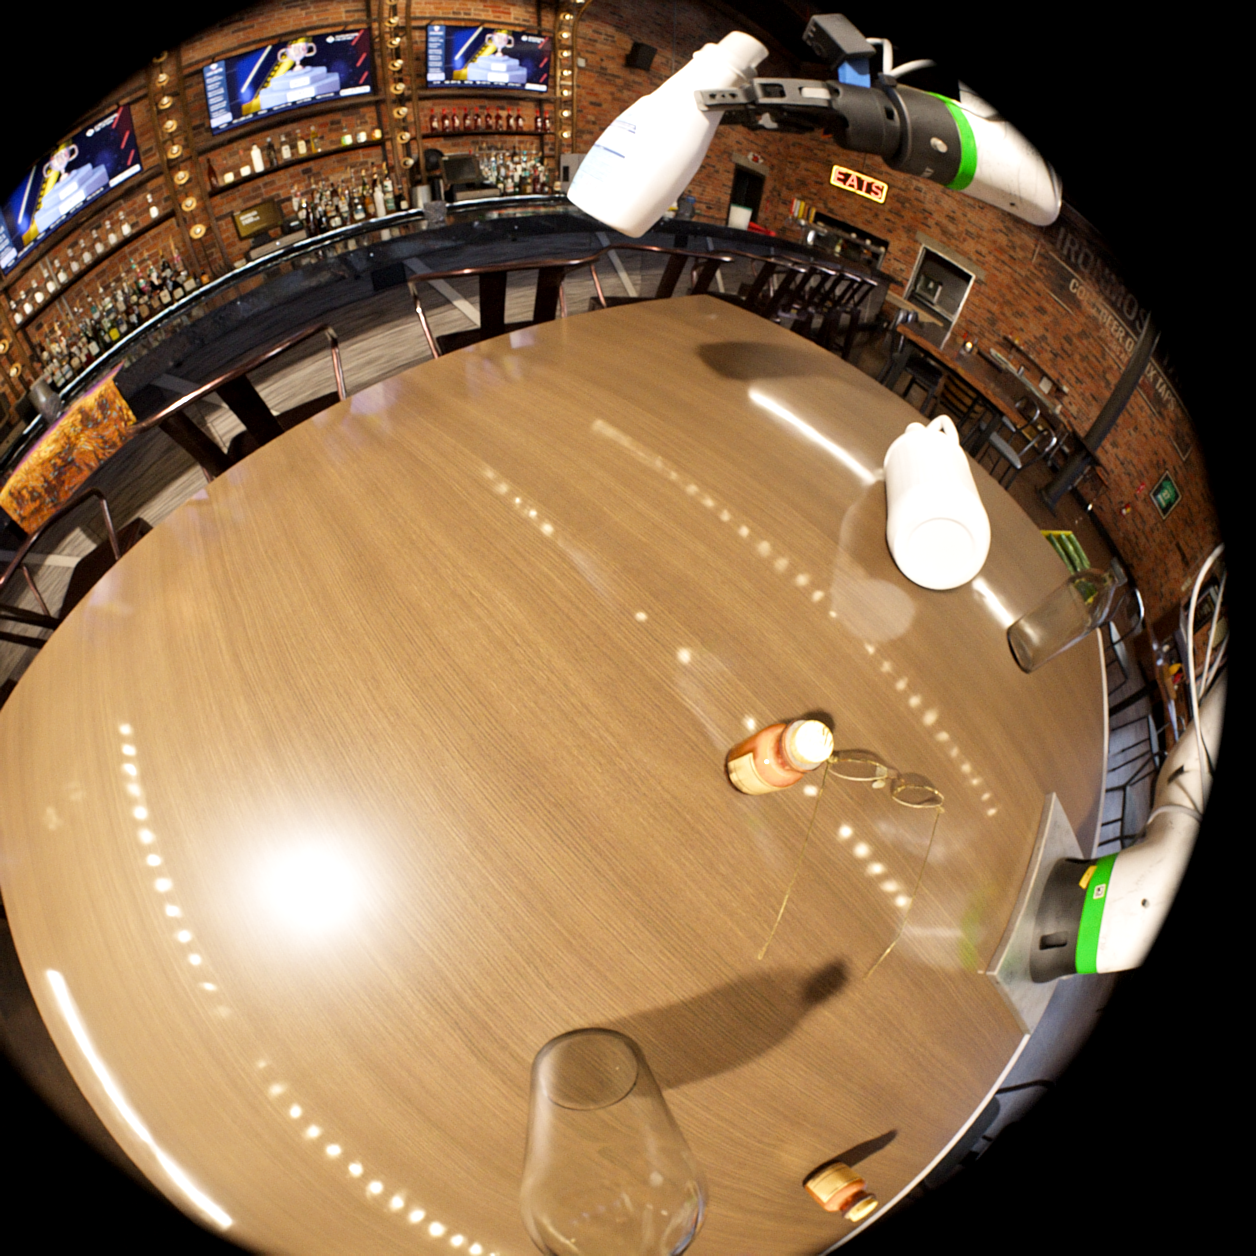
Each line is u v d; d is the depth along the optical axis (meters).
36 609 0.699
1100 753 0.174
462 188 2.132
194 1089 0.089
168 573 0.345
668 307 0.687
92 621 0.317
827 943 0.178
